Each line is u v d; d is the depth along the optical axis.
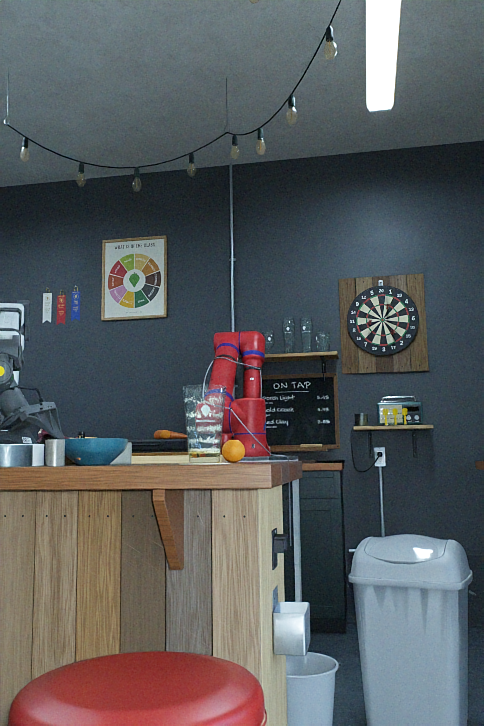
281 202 4.164
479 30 2.944
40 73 3.223
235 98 3.473
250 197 4.207
